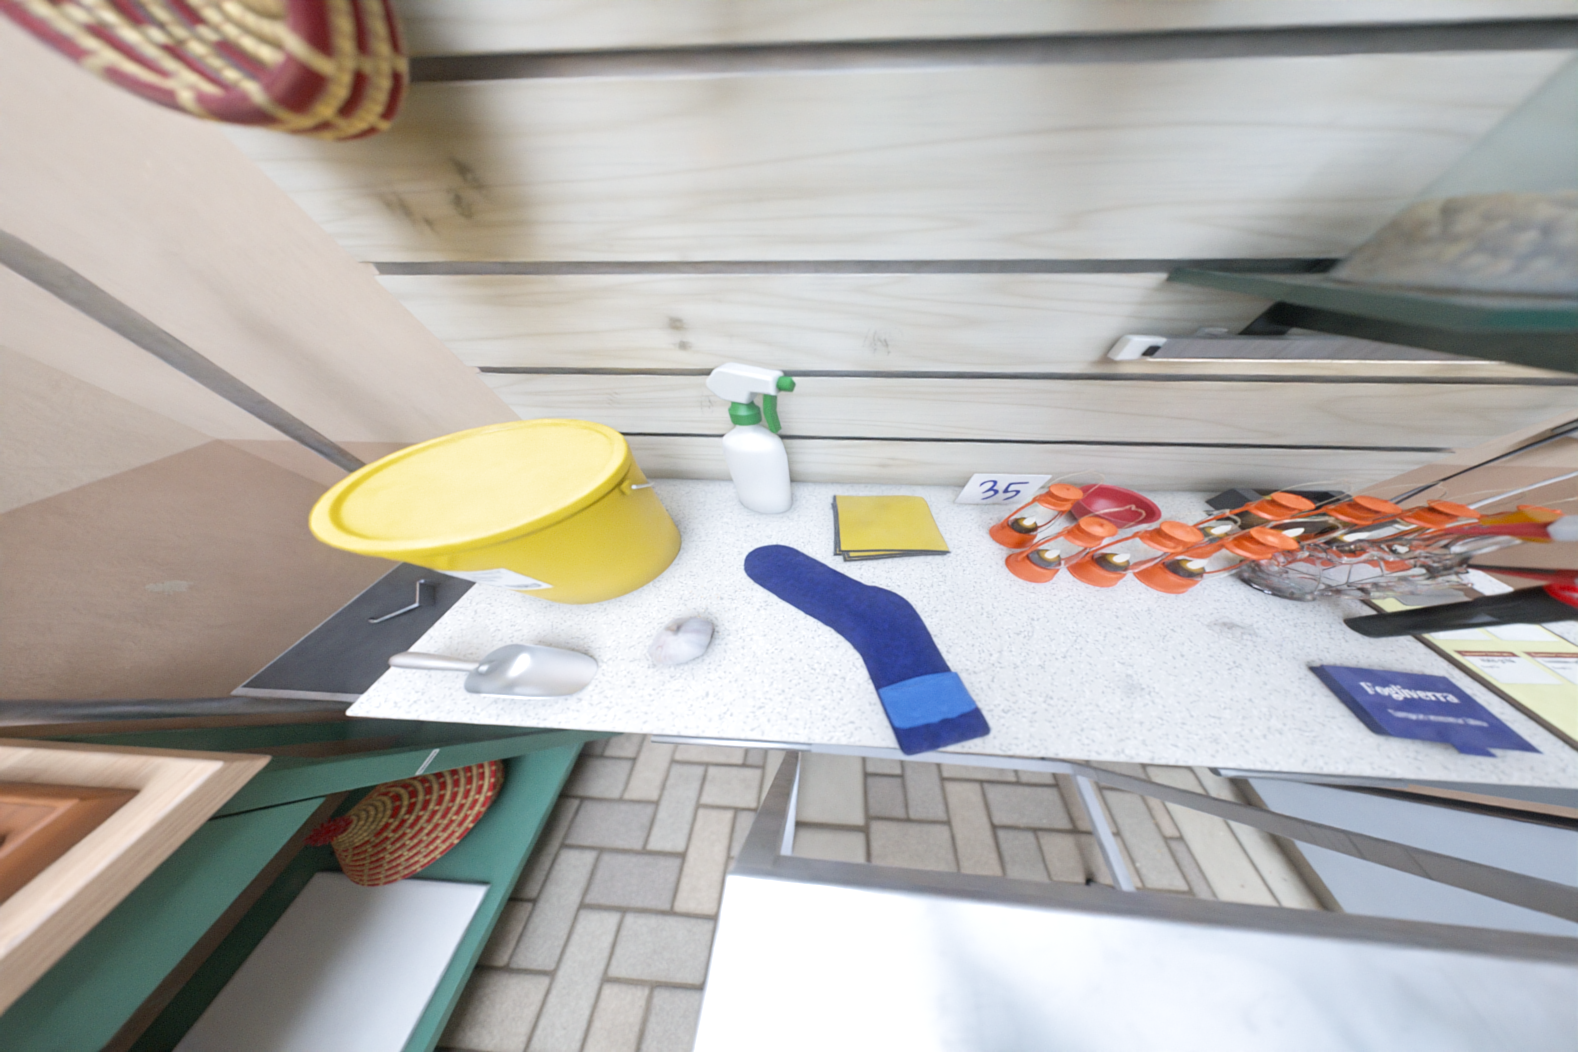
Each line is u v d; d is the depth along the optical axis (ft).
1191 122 0.608
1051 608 1.131
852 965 0.563
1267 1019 0.523
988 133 0.631
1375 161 0.639
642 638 1.059
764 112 0.621
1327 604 1.136
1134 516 1.401
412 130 0.663
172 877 0.869
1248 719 0.875
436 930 1.729
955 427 1.306
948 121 0.620
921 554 1.300
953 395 1.171
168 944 0.868
